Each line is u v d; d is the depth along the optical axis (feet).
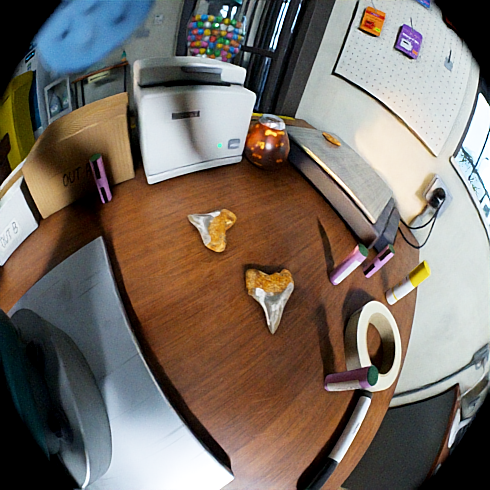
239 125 0.835
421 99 0.835
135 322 0.447
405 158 1.349
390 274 0.908
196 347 0.469
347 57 1.340
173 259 0.608
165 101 0.527
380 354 0.576
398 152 1.405
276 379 0.468
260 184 0.998
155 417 0.283
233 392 0.420
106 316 0.380
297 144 1.095
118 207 0.654
